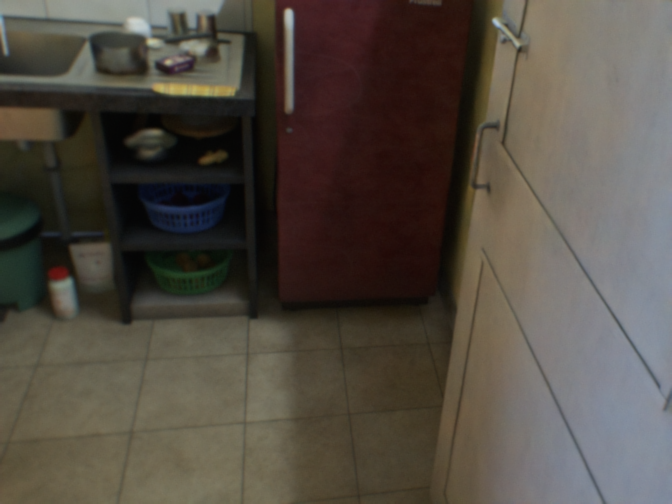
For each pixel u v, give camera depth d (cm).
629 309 90.2
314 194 225.4
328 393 227.8
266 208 291.2
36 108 192.6
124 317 237.8
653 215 84.1
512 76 126.1
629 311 90.3
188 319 246.3
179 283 243.3
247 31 252.0
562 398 111.1
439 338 258.0
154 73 212.0
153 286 248.6
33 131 204.9
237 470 198.9
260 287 266.5
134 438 202.5
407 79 212.8
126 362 225.7
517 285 128.4
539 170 116.8
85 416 206.2
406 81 213.0
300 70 203.2
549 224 112.3
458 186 253.5
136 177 214.1
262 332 246.5
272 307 258.2
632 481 91.0
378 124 218.2
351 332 253.5
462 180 248.0
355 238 238.1
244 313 251.5
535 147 118.1
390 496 199.5
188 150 231.3
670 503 82.7
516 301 129.2
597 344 99.1
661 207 82.4
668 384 81.3
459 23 207.6
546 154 113.8
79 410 207.7
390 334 255.8
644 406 87.5
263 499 192.6
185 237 232.7
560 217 109.5
